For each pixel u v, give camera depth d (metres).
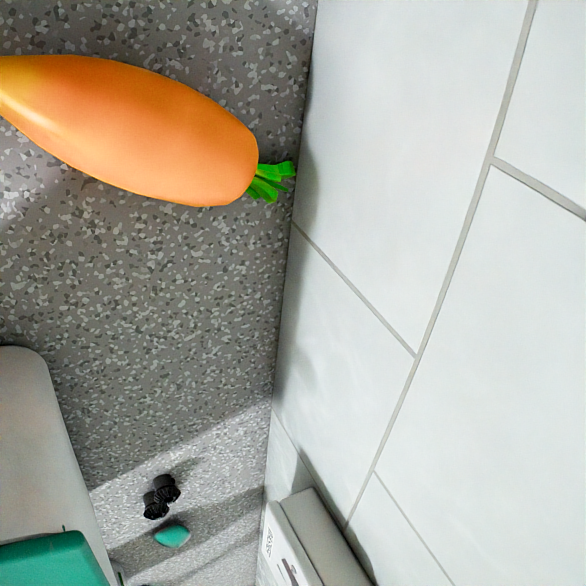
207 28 0.151
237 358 0.269
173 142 0.132
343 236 0.183
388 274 0.161
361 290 0.180
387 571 0.206
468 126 0.113
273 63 0.172
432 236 0.136
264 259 0.233
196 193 0.151
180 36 0.148
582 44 0.078
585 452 0.098
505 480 0.125
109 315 0.207
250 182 0.165
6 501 0.122
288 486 0.322
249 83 0.173
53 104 0.108
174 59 0.153
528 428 0.115
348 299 0.190
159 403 0.260
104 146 0.121
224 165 0.149
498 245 0.114
